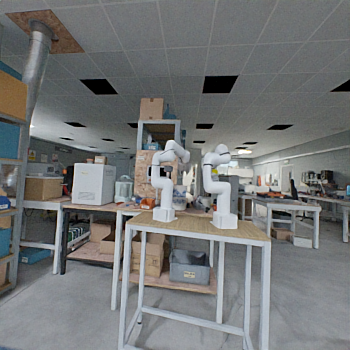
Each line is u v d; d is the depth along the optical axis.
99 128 6.256
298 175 7.103
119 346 0.948
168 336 1.160
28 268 1.870
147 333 1.174
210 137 6.761
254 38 1.954
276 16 1.681
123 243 1.939
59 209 1.774
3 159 1.400
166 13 1.709
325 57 2.190
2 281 1.484
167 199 1.064
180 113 4.380
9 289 1.516
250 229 0.950
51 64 2.627
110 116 4.884
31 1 1.659
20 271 1.808
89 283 1.670
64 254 1.786
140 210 1.348
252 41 1.997
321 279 1.951
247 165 12.259
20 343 1.062
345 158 5.024
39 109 4.608
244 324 1.085
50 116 5.151
